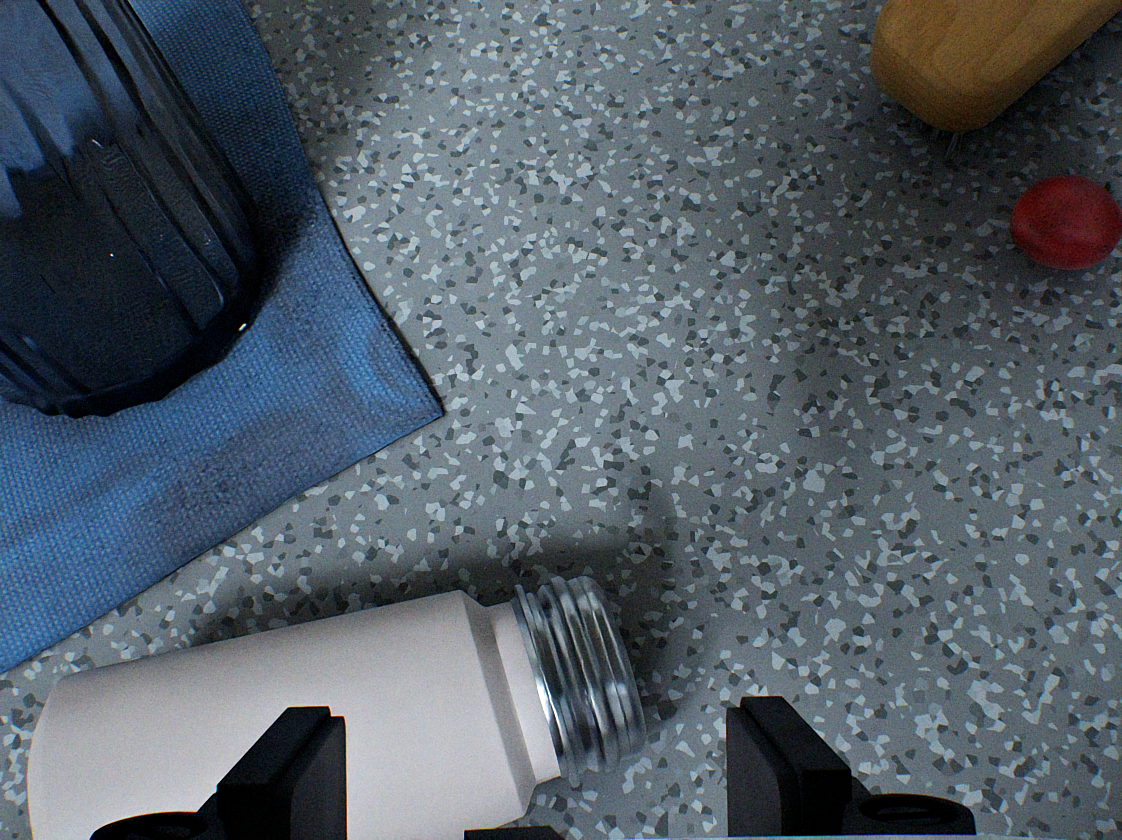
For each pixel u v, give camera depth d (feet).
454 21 1.162
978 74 0.947
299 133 1.123
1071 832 0.822
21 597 0.952
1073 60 1.082
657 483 0.951
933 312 0.992
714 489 0.945
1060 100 1.066
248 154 1.111
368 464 0.979
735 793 0.522
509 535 0.944
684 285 1.022
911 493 0.930
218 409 1.007
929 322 0.988
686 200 1.056
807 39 1.117
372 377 1.003
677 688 0.884
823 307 1.002
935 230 1.023
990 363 0.969
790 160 1.064
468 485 0.964
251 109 1.133
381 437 0.982
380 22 1.170
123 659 0.929
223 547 0.960
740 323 1.003
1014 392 0.957
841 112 1.081
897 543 0.915
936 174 1.046
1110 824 0.822
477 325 1.023
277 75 1.153
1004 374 0.964
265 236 1.073
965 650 0.878
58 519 0.978
